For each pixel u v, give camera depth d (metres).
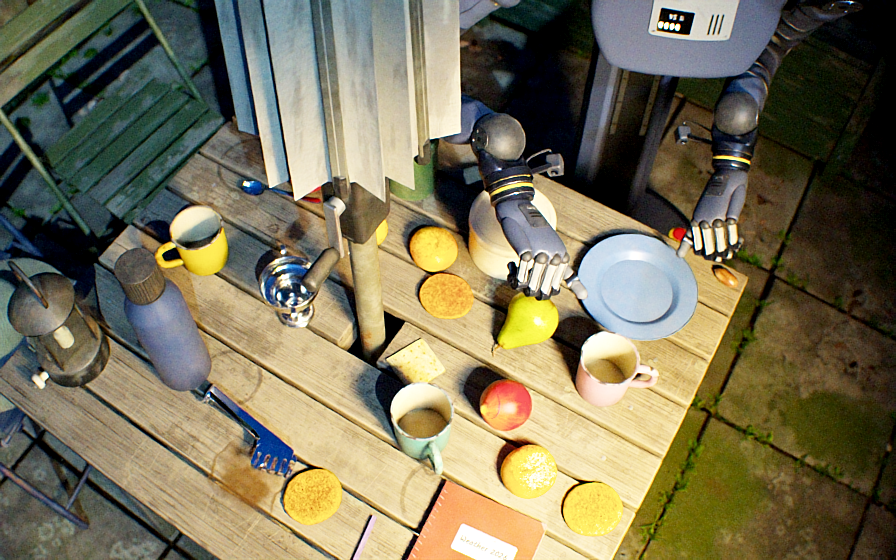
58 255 2.247
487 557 1.090
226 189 1.428
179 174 1.447
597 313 1.278
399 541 1.114
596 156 1.701
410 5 0.712
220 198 1.418
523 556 1.090
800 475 1.903
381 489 1.153
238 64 0.811
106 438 1.190
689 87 2.428
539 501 1.142
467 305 1.295
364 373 1.246
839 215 2.309
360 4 0.657
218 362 1.256
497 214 1.104
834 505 1.860
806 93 2.199
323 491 1.141
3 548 1.815
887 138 2.472
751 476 1.907
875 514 1.845
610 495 1.135
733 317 2.136
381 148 0.795
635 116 1.598
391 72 0.741
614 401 1.202
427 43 0.776
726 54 1.212
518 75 2.591
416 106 0.813
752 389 2.027
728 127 1.245
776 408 1.999
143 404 1.219
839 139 2.227
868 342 2.091
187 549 1.828
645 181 1.781
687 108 2.522
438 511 1.124
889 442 1.946
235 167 1.454
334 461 1.174
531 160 2.408
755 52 1.219
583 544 1.109
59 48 1.707
